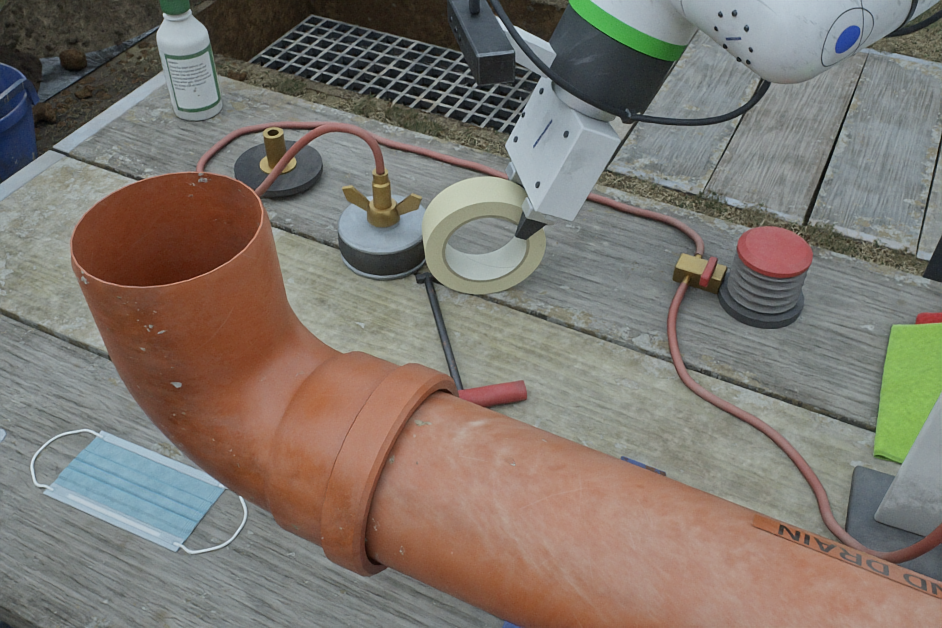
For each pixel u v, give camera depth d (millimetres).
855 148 2257
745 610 459
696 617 464
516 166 853
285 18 3135
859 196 2118
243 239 586
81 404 806
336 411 535
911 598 458
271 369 552
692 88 2453
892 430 779
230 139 1092
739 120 2347
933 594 463
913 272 1937
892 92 2447
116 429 786
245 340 529
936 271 1194
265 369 550
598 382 829
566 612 489
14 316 891
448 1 783
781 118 2351
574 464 516
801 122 2339
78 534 713
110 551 702
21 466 758
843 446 780
